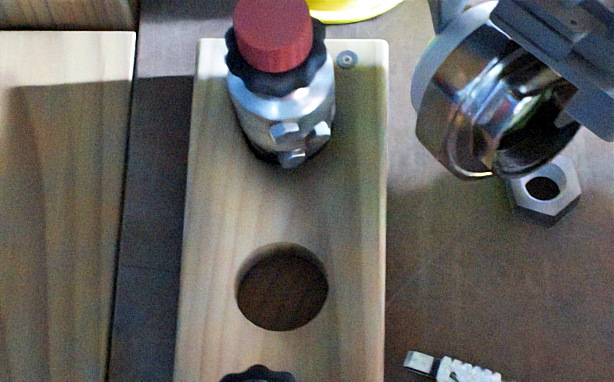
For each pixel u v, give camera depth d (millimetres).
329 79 623
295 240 653
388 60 726
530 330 672
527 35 504
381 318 638
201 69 686
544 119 651
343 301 641
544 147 645
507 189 695
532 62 612
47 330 683
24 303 688
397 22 734
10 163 715
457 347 670
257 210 659
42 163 714
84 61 734
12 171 713
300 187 662
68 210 705
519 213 685
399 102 718
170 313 682
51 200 707
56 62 735
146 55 733
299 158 656
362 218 655
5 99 728
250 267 665
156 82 728
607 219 690
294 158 654
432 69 623
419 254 688
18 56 737
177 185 706
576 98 505
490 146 611
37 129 721
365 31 733
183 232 659
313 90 618
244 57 594
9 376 675
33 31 742
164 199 704
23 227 702
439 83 608
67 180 710
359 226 654
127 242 697
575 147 705
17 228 702
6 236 701
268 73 595
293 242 652
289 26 580
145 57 733
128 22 738
